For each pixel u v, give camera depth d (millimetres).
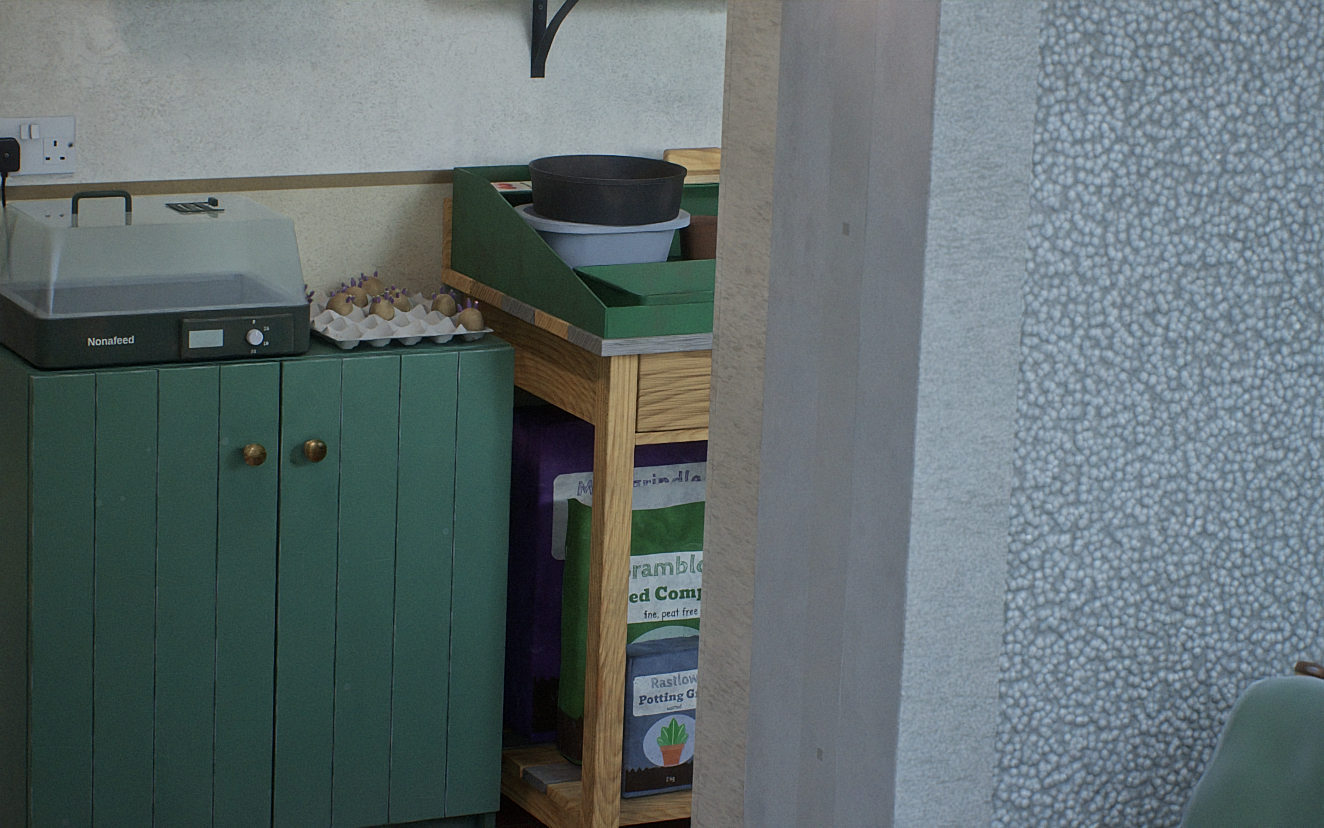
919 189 3553
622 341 5440
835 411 3723
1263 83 3684
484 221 5783
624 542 5547
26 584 5362
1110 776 3784
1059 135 3592
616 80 6005
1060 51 3573
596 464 5536
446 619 5650
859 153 3648
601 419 5511
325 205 5829
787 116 3774
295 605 5534
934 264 3556
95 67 5617
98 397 5328
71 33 5589
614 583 5554
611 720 5602
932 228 3546
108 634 5412
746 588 4294
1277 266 3739
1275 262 3737
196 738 5509
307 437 5484
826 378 3735
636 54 6011
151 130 5677
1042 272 3617
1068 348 3650
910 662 3641
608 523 5528
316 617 5553
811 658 3800
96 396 5327
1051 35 3564
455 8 5855
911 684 3647
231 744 5536
